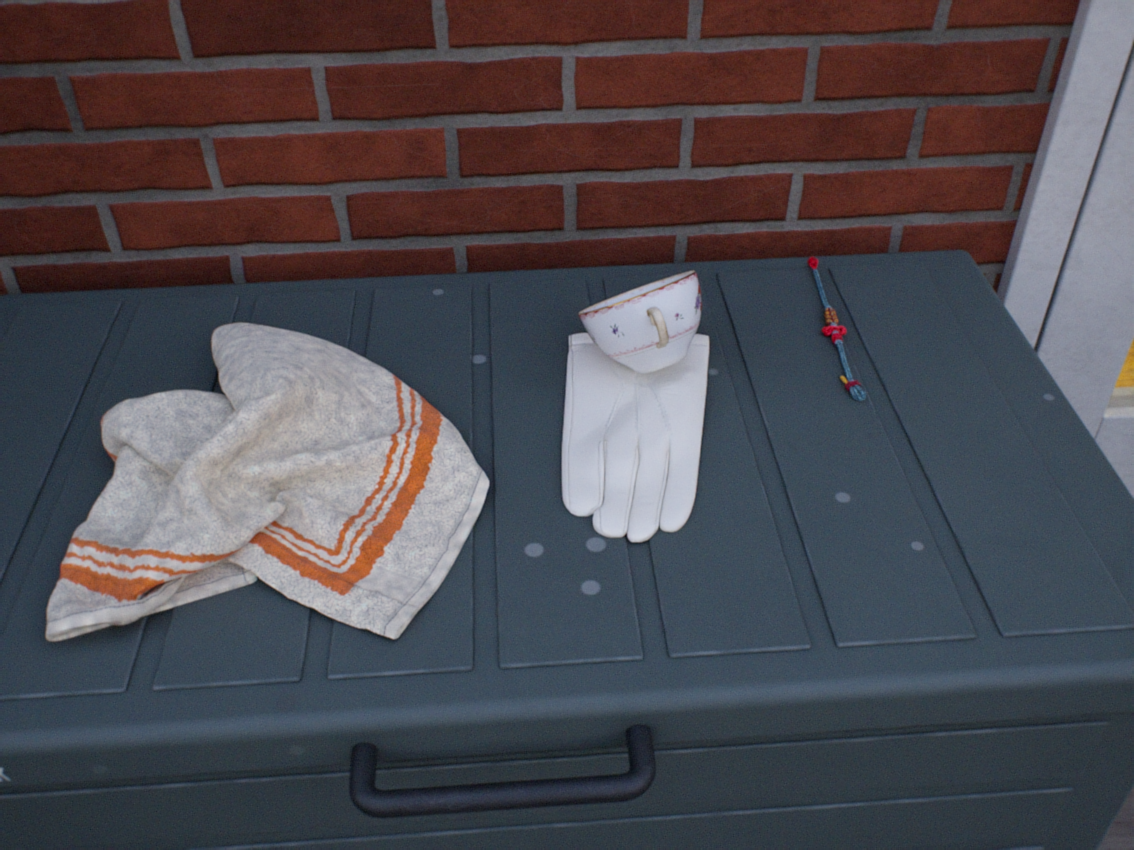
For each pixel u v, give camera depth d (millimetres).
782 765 748
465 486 799
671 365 912
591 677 683
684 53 981
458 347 948
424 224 1073
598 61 981
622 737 688
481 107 1001
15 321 987
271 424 783
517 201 1064
